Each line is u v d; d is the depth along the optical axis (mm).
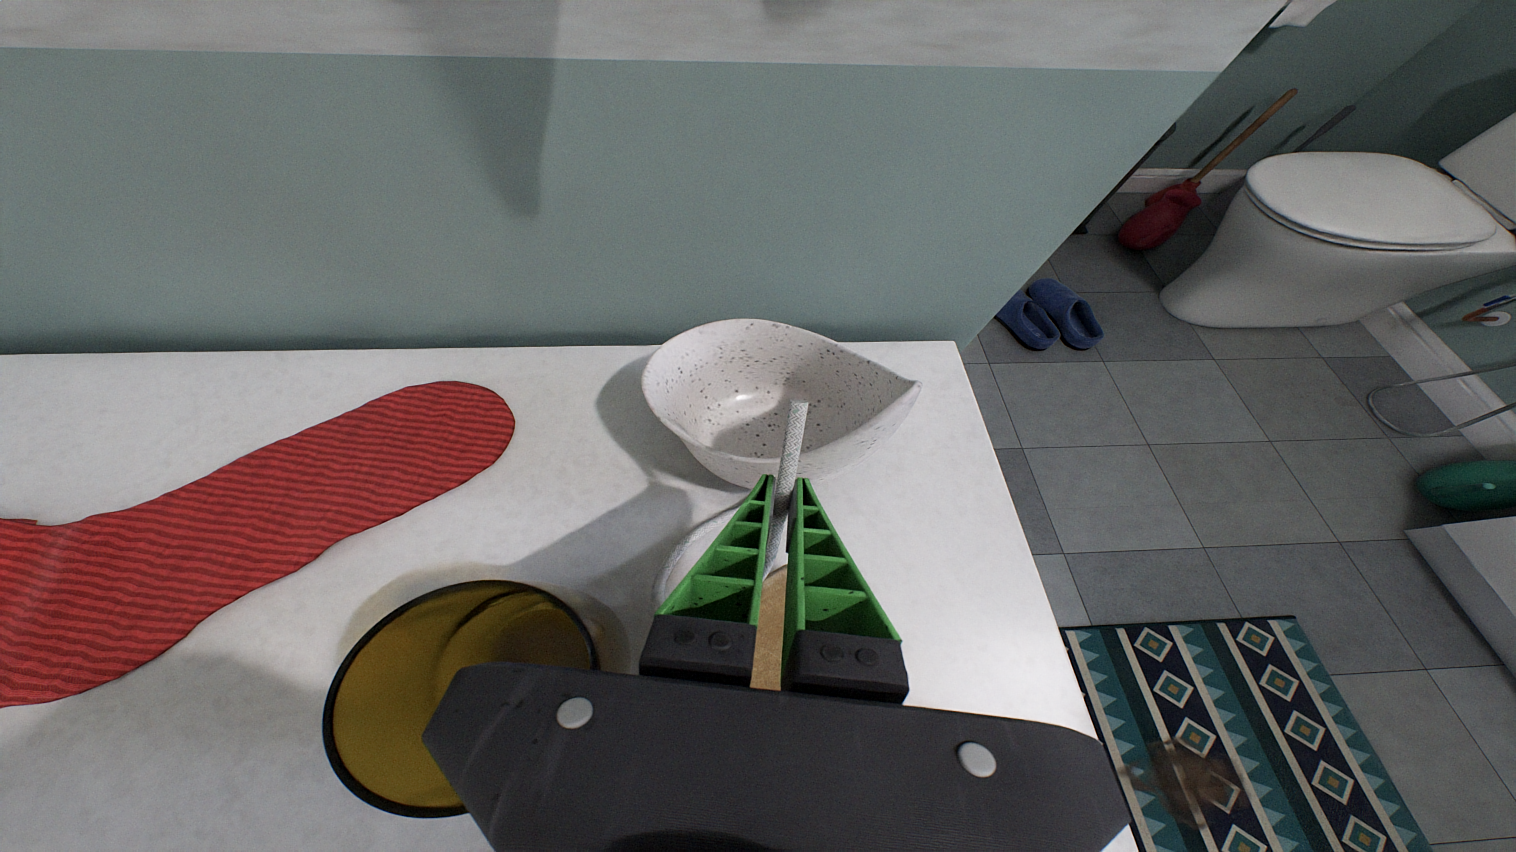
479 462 274
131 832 193
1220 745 891
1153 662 958
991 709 226
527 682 92
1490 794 878
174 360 304
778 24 162
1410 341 1361
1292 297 1267
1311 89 1423
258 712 214
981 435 300
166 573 237
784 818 75
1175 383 1319
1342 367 1372
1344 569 1077
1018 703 228
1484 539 975
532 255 261
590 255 263
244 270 262
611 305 306
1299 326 1434
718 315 322
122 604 230
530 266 269
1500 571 957
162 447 275
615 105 186
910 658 236
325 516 251
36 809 195
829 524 154
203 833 194
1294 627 1001
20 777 200
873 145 207
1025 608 249
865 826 74
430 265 264
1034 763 85
